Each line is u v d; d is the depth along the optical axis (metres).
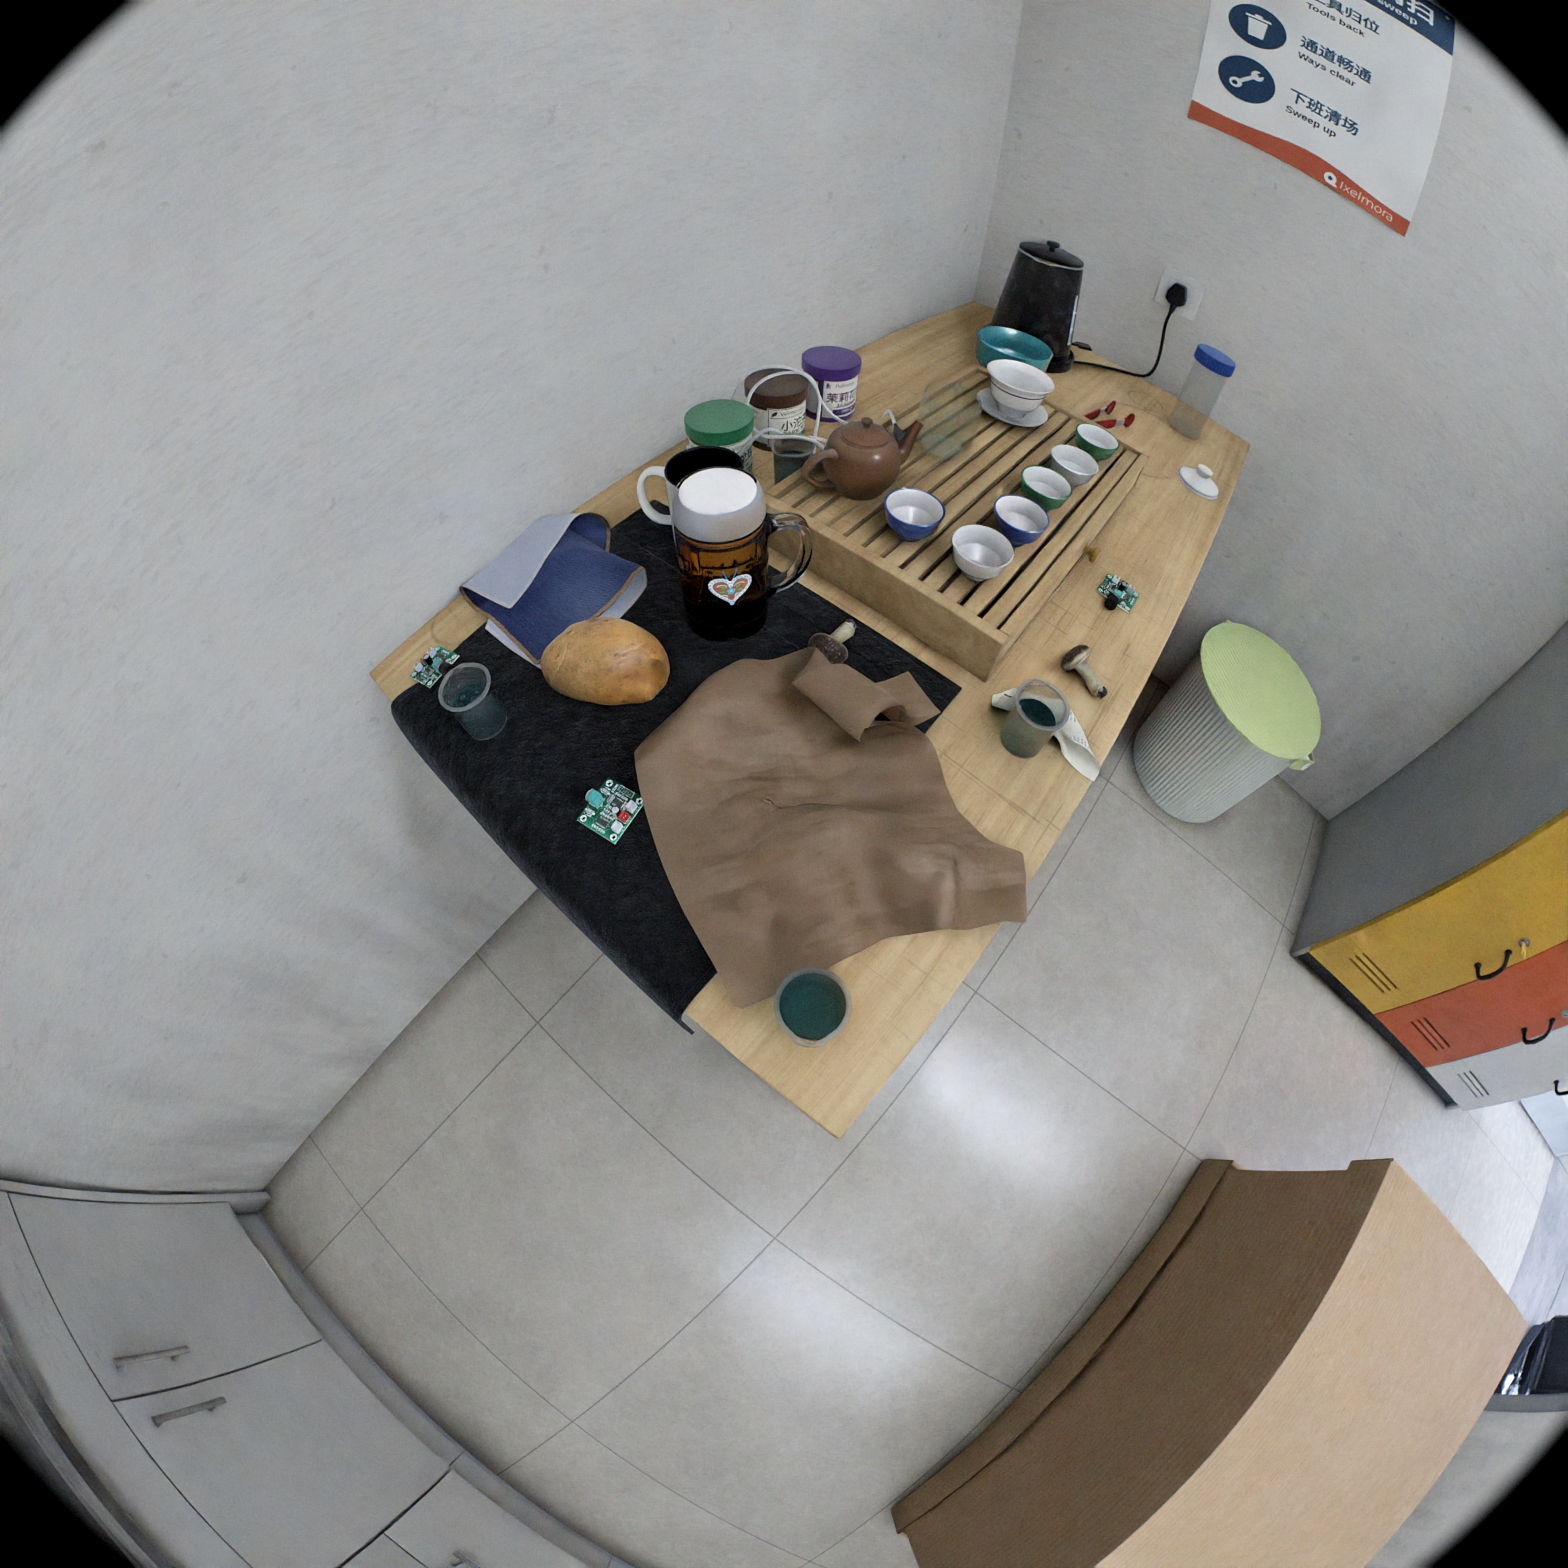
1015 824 0.541
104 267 0.136
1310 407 0.760
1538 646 0.587
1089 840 1.307
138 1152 0.532
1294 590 1.050
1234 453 0.872
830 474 0.617
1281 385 0.777
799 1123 1.054
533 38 0.242
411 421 0.478
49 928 0.340
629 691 0.545
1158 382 0.969
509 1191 0.969
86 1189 0.418
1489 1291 0.306
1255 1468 0.302
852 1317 0.880
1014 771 0.564
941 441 0.714
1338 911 1.059
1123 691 0.609
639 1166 1.009
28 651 0.245
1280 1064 1.057
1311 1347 0.391
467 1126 1.020
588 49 0.283
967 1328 0.859
